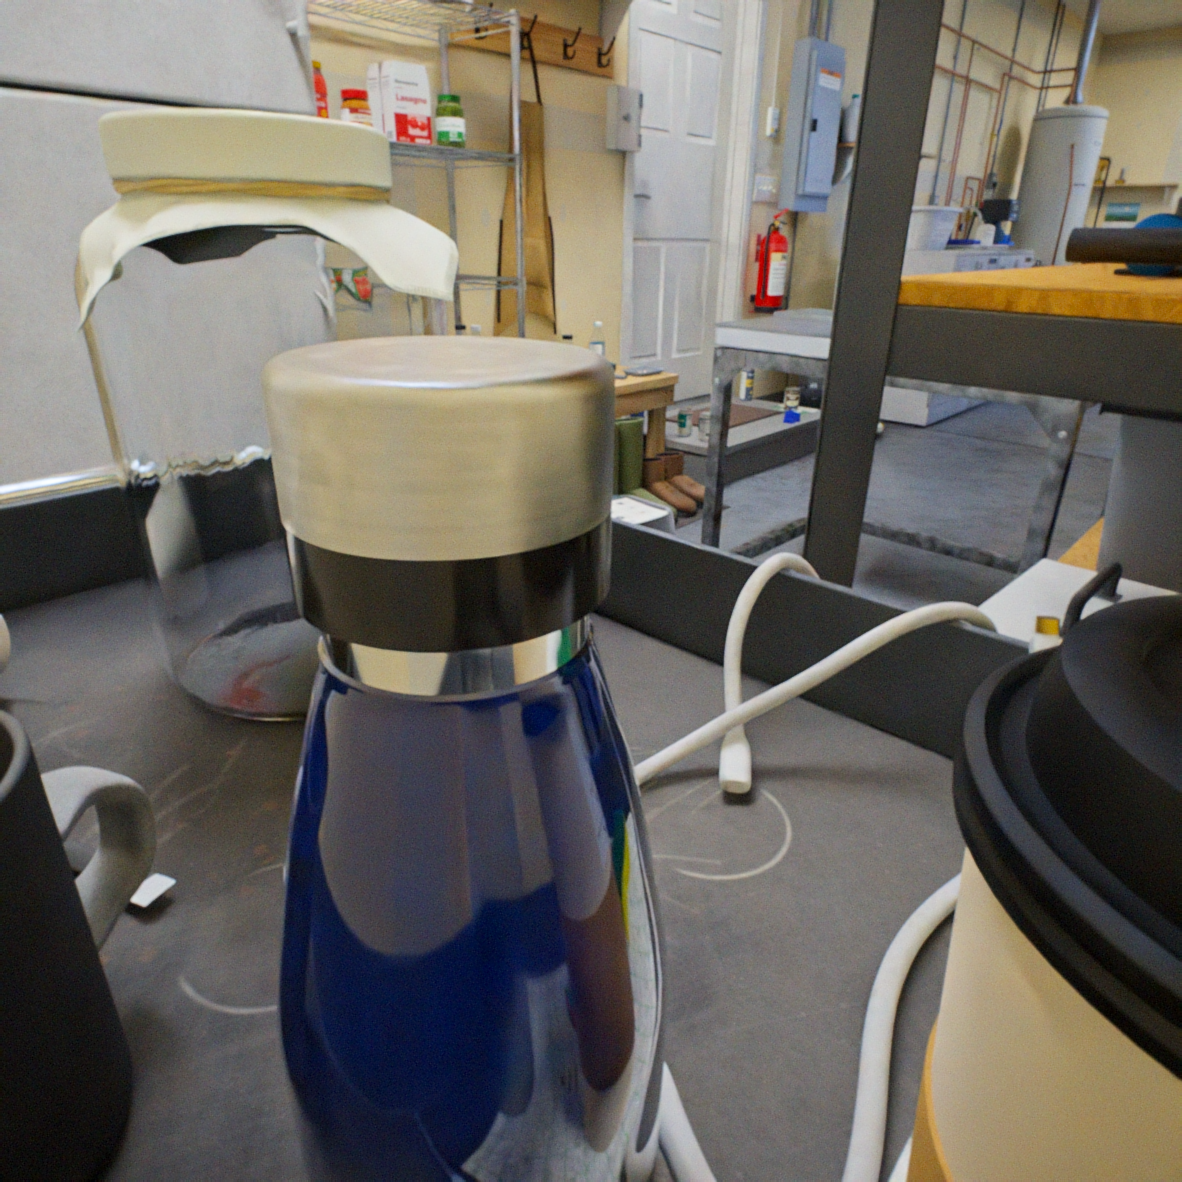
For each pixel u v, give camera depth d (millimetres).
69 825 201
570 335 2900
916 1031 238
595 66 3076
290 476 89
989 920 89
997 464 3919
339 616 92
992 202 6054
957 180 5926
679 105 3659
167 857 299
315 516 88
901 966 251
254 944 263
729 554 421
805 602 397
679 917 277
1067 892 72
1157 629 94
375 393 79
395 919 100
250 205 298
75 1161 187
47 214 1354
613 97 3168
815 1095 220
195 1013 240
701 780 346
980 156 6120
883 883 293
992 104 6014
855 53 4433
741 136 3949
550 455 87
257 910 276
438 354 97
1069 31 6779
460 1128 107
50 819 182
